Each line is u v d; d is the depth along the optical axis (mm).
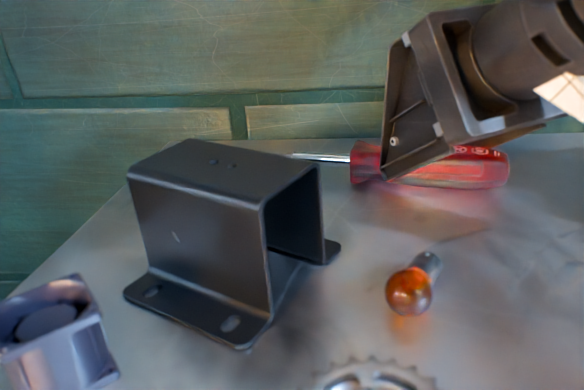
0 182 565
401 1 417
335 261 292
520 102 277
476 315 244
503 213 328
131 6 452
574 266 274
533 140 433
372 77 449
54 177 552
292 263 294
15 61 494
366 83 452
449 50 267
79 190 555
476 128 261
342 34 435
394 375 210
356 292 266
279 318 252
